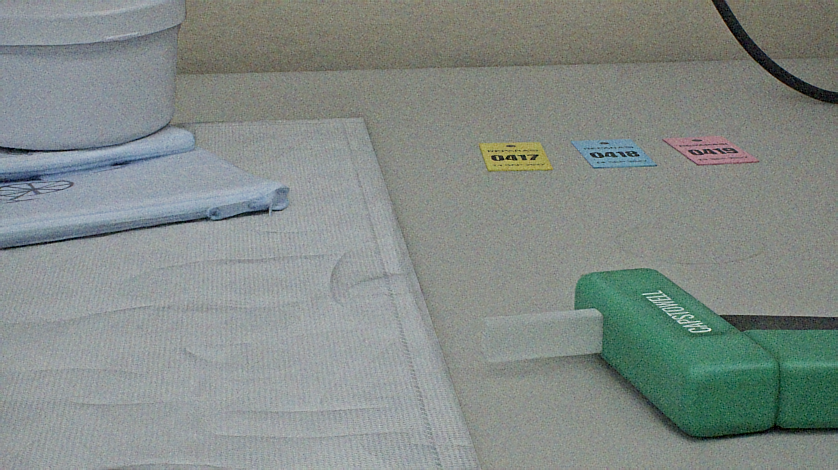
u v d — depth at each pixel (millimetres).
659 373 574
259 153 920
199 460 545
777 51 1175
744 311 683
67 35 834
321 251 752
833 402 564
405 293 698
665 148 933
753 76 1110
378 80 1106
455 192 852
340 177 869
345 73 1127
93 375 618
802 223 798
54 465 543
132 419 579
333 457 546
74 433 568
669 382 567
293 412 583
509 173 885
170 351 640
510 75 1118
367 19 1142
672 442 563
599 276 639
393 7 1141
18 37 833
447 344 650
